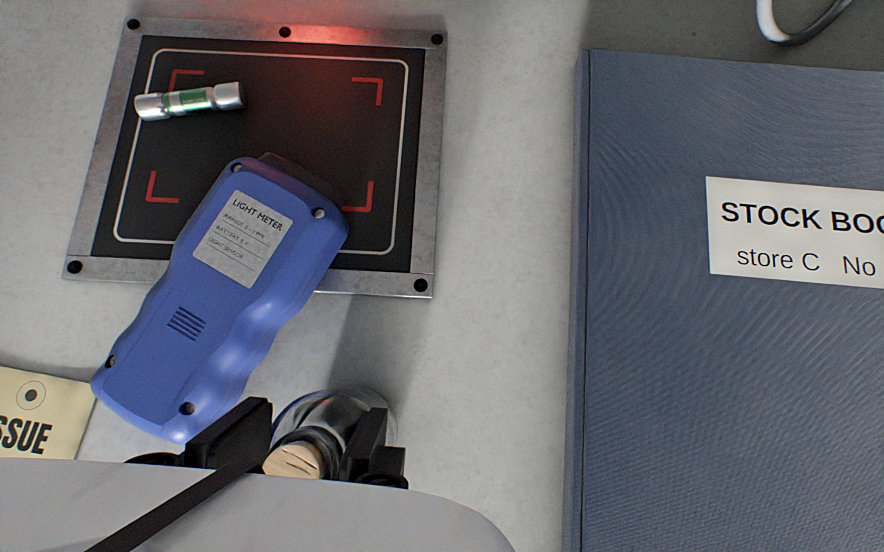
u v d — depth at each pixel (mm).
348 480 110
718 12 274
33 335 225
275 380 222
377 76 257
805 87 245
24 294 229
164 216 236
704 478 200
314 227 201
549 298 233
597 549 193
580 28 270
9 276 231
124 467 73
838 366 212
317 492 70
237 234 199
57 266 233
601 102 241
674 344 213
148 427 186
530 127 255
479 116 256
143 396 187
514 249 239
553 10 272
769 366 211
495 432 218
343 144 247
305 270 203
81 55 261
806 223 227
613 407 206
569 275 236
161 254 232
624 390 208
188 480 70
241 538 58
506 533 208
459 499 211
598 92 242
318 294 232
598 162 233
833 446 204
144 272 230
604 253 222
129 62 257
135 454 213
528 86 260
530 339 228
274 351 225
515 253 238
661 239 224
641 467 200
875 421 206
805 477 201
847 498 199
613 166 232
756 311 217
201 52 258
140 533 53
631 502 197
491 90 259
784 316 217
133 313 228
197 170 242
